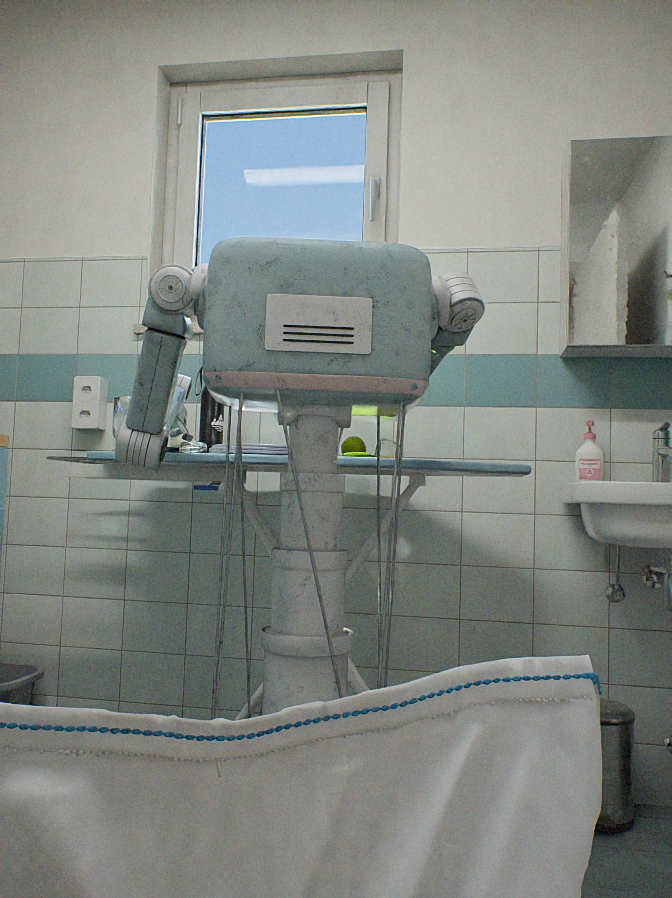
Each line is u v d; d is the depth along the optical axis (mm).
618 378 2094
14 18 2498
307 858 419
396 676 2133
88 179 2410
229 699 2207
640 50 2156
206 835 413
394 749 455
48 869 378
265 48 2344
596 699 456
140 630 2266
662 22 2151
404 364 1354
